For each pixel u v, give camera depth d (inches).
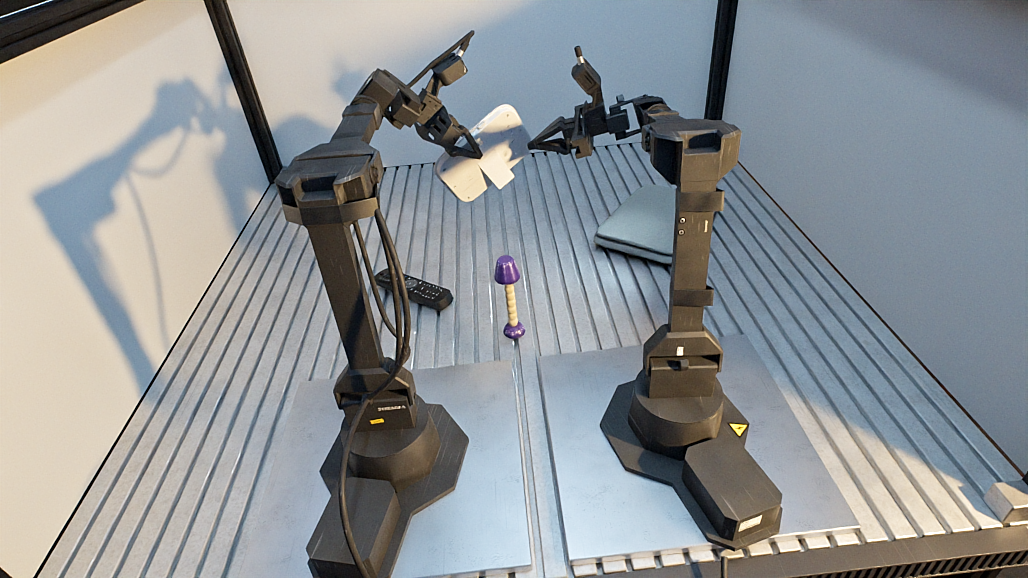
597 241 51.15
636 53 63.38
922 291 37.42
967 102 32.35
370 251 53.90
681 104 67.17
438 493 31.67
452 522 30.62
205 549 31.16
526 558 28.77
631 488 31.51
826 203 47.37
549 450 34.63
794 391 36.91
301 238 56.70
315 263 52.97
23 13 32.83
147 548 31.24
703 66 64.81
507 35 61.22
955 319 34.88
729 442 30.91
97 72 39.45
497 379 38.78
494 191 61.88
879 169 40.37
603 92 65.61
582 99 65.89
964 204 33.30
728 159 26.37
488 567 28.54
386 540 29.14
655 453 32.79
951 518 29.50
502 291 47.54
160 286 44.07
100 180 38.63
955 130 33.39
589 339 42.15
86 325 36.00
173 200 47.03
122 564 31.00
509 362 40.00
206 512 32.78
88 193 37.38
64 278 34.61
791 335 41.04
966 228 33.34
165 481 34.68
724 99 65.64
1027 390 30.44
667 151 26.27
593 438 34.35
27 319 31.66
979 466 31.76
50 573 30.47
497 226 55.96
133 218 41.68
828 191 46.90
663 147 26.19
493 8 59.58
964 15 31.95
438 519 30.81
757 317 42.82
